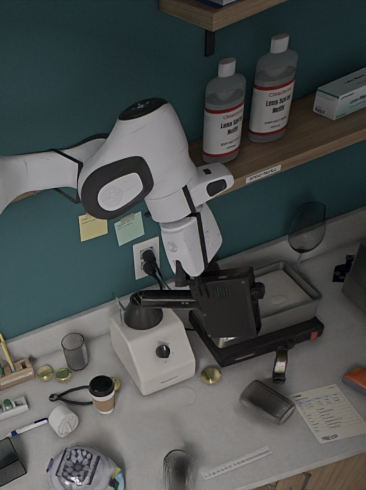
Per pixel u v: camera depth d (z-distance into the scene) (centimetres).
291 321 113.4
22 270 119.1
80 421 122.2
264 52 92.6
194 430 110.9
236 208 118.4
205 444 107.9
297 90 99.5
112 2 81.7
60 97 91.2
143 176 69.6
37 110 92.1
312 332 112.9
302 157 89.2
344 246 131.9
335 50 95.1
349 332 114.6
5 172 75.4
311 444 100.6
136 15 83.8
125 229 116.0
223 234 123.5
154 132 66.6
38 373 134.8
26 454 120.9
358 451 98.3
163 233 79.1
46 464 117.3
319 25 91.1
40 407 129.0
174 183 71.4
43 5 80.1
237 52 91.7
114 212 73.3
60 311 131.9
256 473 100.4
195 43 89.0
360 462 110.6
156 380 116.7
